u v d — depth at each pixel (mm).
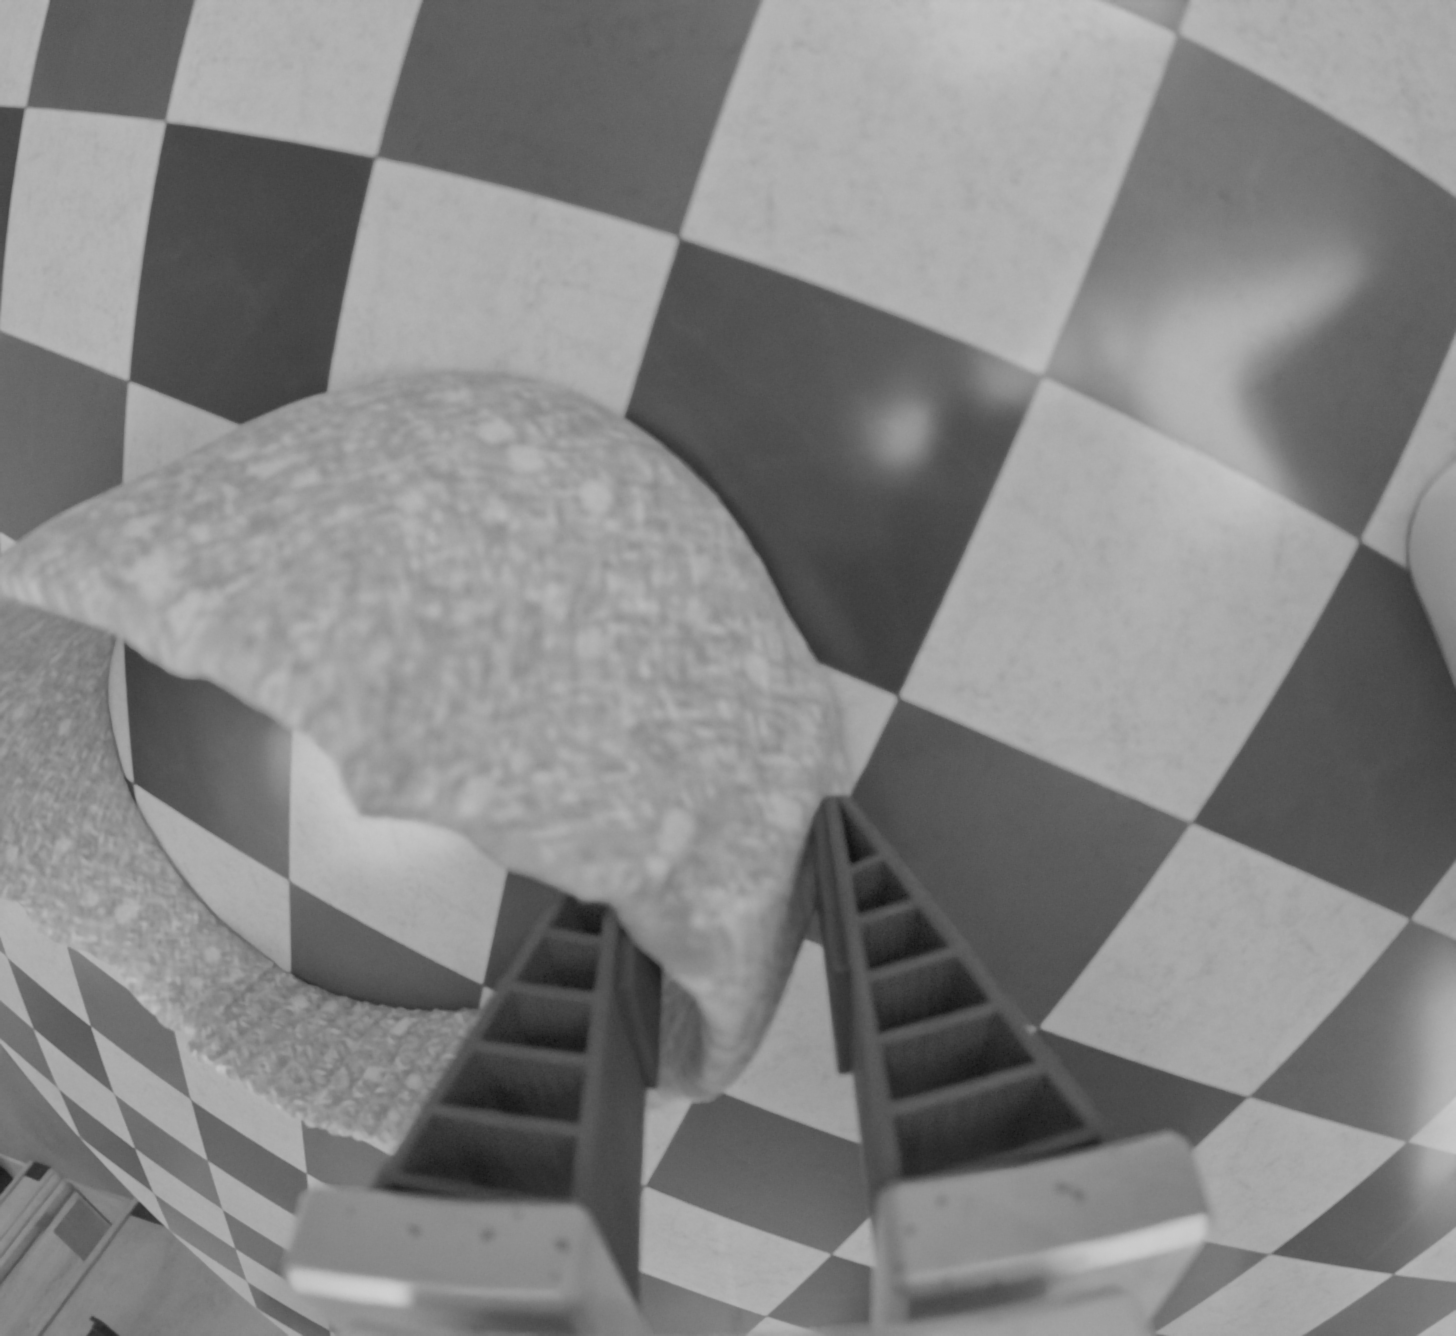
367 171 128
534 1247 70
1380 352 105
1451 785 127
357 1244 70
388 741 97
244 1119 277
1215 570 125
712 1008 112
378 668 96
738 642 131
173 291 145
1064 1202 69
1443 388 104
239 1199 321
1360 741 129
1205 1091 167
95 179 138
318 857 197
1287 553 121
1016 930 160
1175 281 110
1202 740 136
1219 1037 160
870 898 122
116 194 139
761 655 132
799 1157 202
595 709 115
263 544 99
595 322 132
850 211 117
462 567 106
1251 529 121
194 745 194
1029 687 140
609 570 120
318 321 142
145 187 137
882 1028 107
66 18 123
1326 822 136
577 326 133
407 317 138
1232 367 112
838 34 106
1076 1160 73
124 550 95
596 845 106
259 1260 358
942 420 126
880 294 121
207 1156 309
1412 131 90
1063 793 146
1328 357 108
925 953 113
